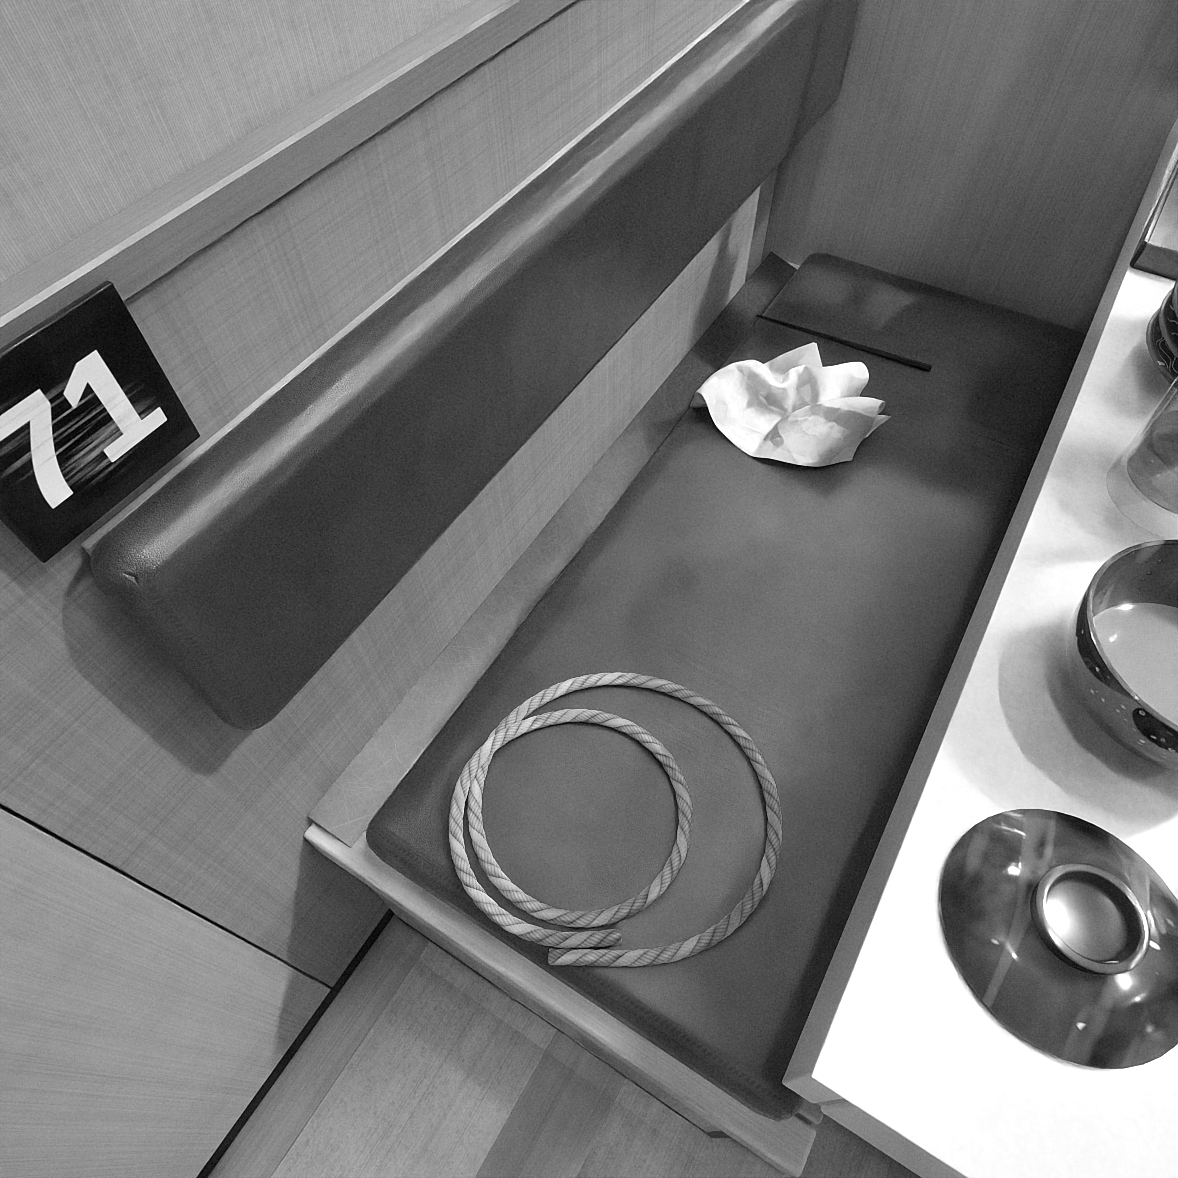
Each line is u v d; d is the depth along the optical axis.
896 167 1.002
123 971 0.564
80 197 0.337
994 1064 0.310
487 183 0.537
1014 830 0.353
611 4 0.570
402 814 0.657
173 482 0.395
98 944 0.528
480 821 0.643
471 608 0.803
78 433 0.346
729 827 0.646
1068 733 0.387
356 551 0.496
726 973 0.584
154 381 0.367
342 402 0.435
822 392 0.864
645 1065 0.597
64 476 0.349
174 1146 0.748
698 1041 0.562
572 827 0.648
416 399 0.482
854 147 1.011
